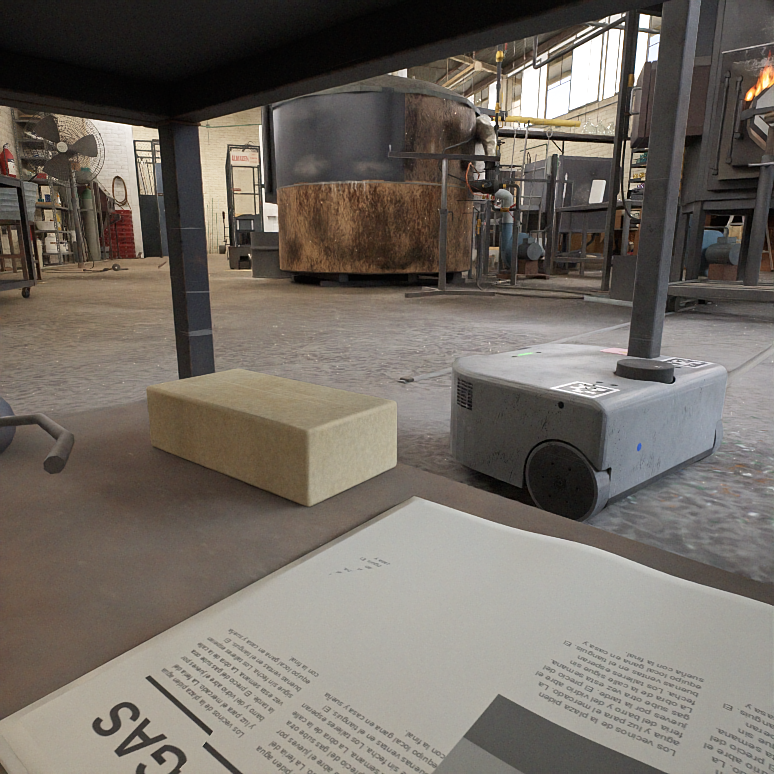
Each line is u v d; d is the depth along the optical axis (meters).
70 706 0.248
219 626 0.300
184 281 0.764
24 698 0.263
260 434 0.471
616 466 0.676
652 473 0.741
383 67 0.506
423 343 1.994
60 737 0.233
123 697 0.253
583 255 6.292
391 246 4.452
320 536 0.409
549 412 0.691
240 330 2.279
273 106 4.650
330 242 4.502
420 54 0.472
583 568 0.347
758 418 1.139
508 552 0.371
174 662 0.275
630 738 0.229
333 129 4.289
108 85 0.658
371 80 4.249
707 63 3.160
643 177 9.945
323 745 0.229
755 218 2.769
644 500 0.770
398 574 0.349
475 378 0.776
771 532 0.685
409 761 0.221
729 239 4.480
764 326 2.450
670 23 0.790
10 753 0.226
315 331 2.260
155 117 0.710
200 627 0.300
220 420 0.503
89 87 0.644
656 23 11.790
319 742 0.230
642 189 7.614
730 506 0.753
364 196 4.359
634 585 0.332
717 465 0.894
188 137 0.736
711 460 0.915
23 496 0.472
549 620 0.301
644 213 0.855
